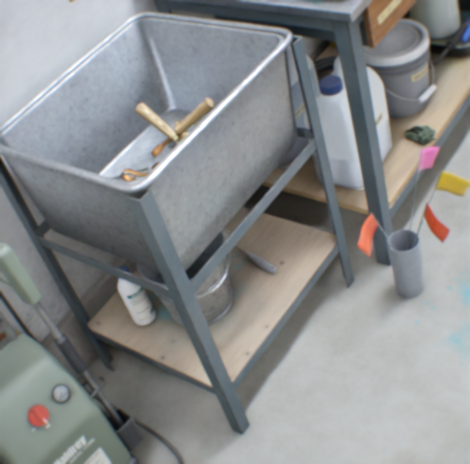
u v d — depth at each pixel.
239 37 1.916
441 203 2.538
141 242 1.711
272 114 1.861
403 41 2.455
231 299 2.175
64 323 2.271
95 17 2.093
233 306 2.173
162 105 2.225
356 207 2.308
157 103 2.209
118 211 1.661
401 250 2.267
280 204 2.723
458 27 2.836
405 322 2.232
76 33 2.055
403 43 2.446
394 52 2.421
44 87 2.018
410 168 2.370
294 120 1.956
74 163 2.020
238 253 2.318
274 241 2.318
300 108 2.448
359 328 2.258
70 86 1.955
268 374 2.219
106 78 2.042
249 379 2.222
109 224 1.739
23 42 1.924
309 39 2.960
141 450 2.132
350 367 2.168
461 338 2.142
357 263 2.441
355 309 2.312
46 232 2.044
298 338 2.286
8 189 1.881
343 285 2.390
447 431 1.947
